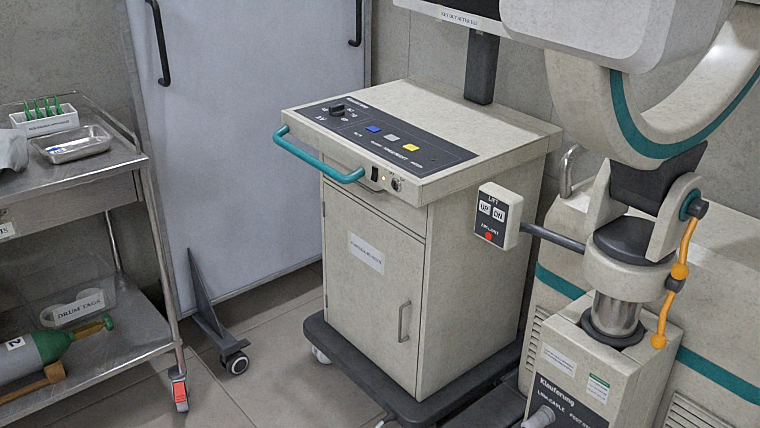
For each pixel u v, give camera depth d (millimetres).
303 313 2424
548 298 1585
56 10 1821
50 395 1710
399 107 1757
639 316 1351
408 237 1610
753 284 1207
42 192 1472
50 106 1758
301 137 1679
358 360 1966
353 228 1797
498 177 1623
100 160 1585
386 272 1739
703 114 1091
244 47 1914
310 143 1654
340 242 1877
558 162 1856
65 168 1544
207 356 2217
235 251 2205
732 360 1261
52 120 1701
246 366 2150
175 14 1741
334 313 2049
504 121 1687
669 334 1304
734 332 1238
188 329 2334
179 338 1903
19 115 1718
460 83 2054
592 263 1211
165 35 1746
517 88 1885
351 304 1945
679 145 1057
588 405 1303
